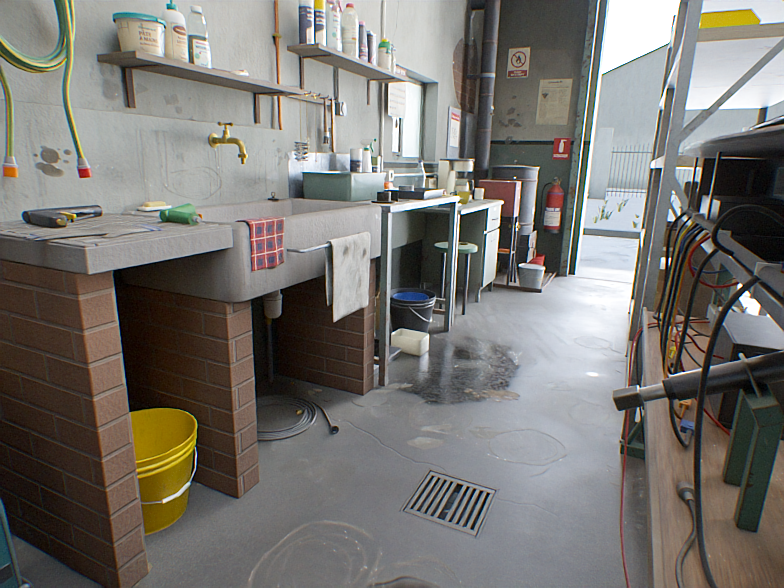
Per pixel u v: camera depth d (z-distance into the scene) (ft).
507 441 6.233
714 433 2.987
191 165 5.817
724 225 3.705
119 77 5.031
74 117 4.553
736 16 5.202
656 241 5.606
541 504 5.086
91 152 4.736
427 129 13.044
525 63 15.275
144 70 5.227
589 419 6.831
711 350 1.954
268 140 6.962
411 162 11.778
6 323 3.751
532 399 7.375
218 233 4.149
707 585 1.890
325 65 8.177
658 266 5.652
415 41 11.123
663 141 8.157
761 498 2.129
